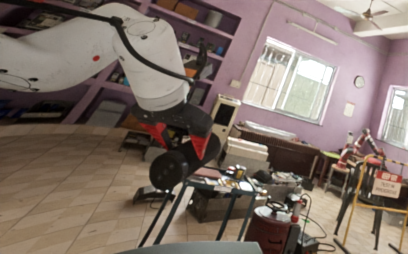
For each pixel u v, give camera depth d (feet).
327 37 20.942
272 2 19.065
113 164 10.948
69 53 1.231
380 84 22.899
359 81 21.893
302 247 7.849
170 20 17.301
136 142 12.883
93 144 12.549
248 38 17.983
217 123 15.398
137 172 10.689
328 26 20.991
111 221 7.851
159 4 15.929
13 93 14.194
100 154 11.643
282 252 7.515
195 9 16.829
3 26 13.127
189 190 10.384
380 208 10.558
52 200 8.644
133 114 1.683
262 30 18.498
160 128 1.771
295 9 19.869
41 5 1.157
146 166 11.423
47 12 13.823
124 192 9.177
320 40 20.610
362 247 10.289
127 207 8.458
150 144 12.236
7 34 14.296
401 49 22.600
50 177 9.749
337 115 20.638
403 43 22.707
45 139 12.628
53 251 7.070
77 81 1.280
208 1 17.031
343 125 20.802
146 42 1.288
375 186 10.589
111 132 14.051
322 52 20.583
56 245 7.204
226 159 14.040
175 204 5.355
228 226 8.730
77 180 9.598
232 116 15.687
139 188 9.020
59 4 13.750
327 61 20.712
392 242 11.686
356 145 17.274
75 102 14.833
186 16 16.556
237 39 17.635
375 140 20.802
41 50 1.189
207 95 16.422
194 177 5.890
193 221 8.448
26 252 7.132
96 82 13.989
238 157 14.324
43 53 1.187
